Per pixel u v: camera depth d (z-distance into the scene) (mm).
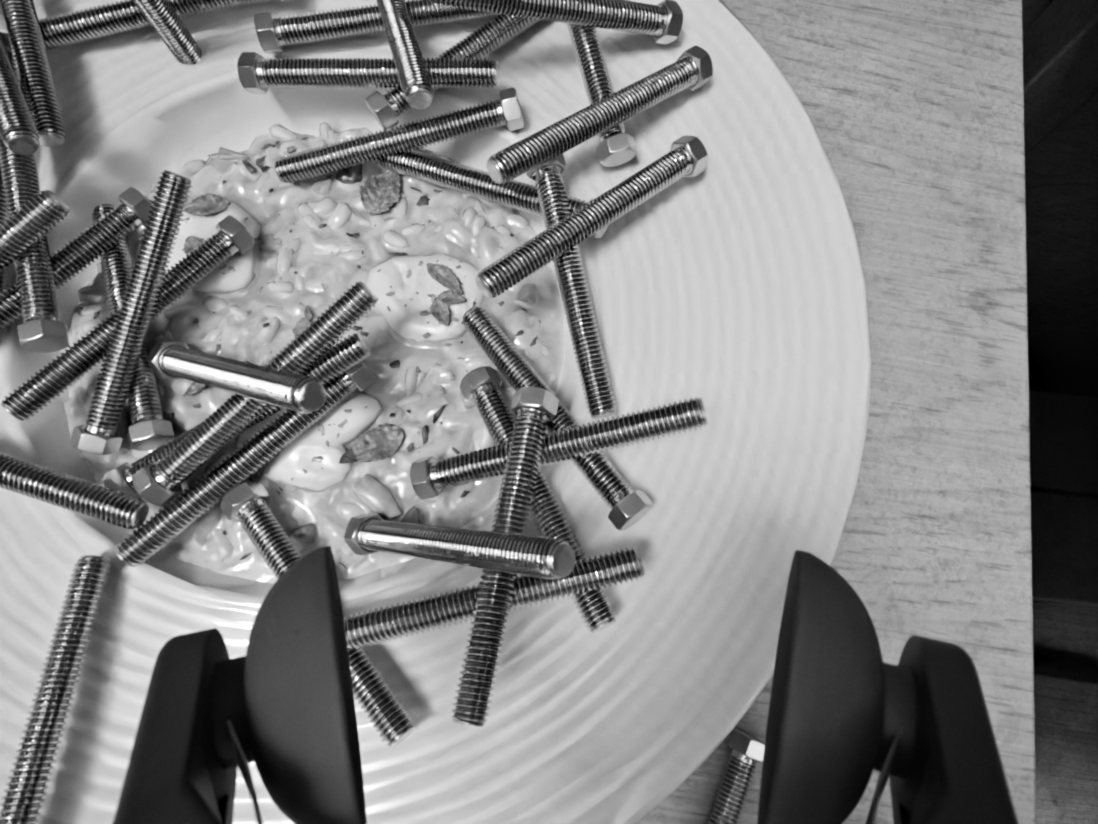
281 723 83
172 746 77
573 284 186
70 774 158
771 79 204
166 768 75
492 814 157
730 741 198
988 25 273
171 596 173
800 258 195
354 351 178
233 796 96
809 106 259
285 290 204
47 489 166
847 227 192
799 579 91
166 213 176
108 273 195
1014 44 271
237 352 198
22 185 182
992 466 228
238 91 214
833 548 170
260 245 209
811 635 85
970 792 72
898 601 216
